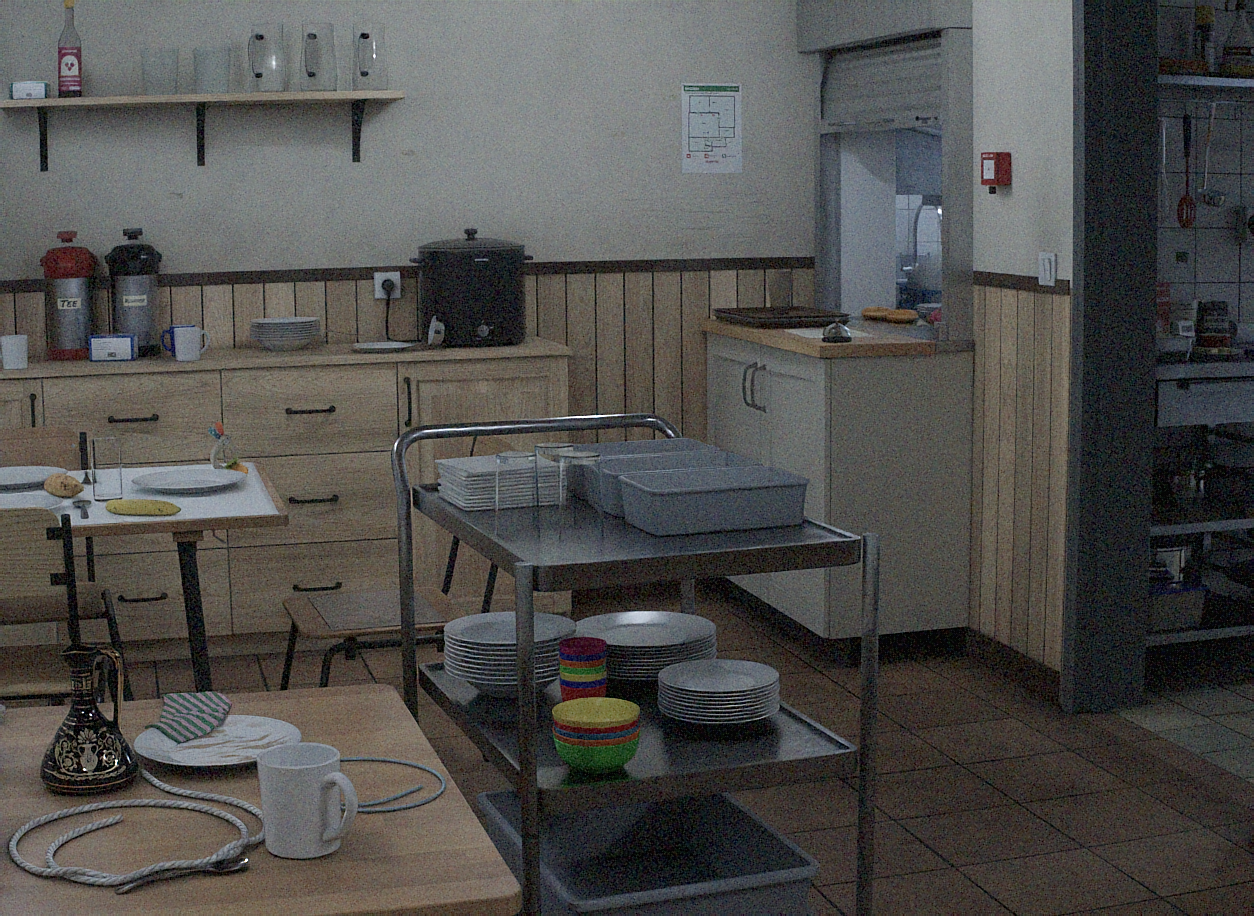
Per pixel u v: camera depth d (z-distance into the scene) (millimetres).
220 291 5649
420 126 5752
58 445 4298
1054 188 4668
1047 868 3613
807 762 2631
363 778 1933
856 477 5128
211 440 5260
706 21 5963
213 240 5620
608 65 5893
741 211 6084
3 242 5440
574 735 2563
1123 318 4579
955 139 5087
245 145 5608
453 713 2939
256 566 5346
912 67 5346
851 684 5031
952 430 5192
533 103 5842
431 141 5768
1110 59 4461
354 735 2089
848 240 6096
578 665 2724
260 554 5344
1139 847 3708
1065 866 3619
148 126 5516
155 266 5437
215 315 5655
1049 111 4665
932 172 6813
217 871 1644
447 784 1914
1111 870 3586
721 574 2544
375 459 5402
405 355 5374
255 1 5554
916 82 5293
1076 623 4659
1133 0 4471
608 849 3119
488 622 3090
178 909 1562
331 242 5724
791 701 4876
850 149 6055
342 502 5392
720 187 6052
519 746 2482
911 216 8952
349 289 5760
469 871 1664
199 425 5245
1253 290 5302
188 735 2046
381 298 5782
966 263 5146
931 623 5256
